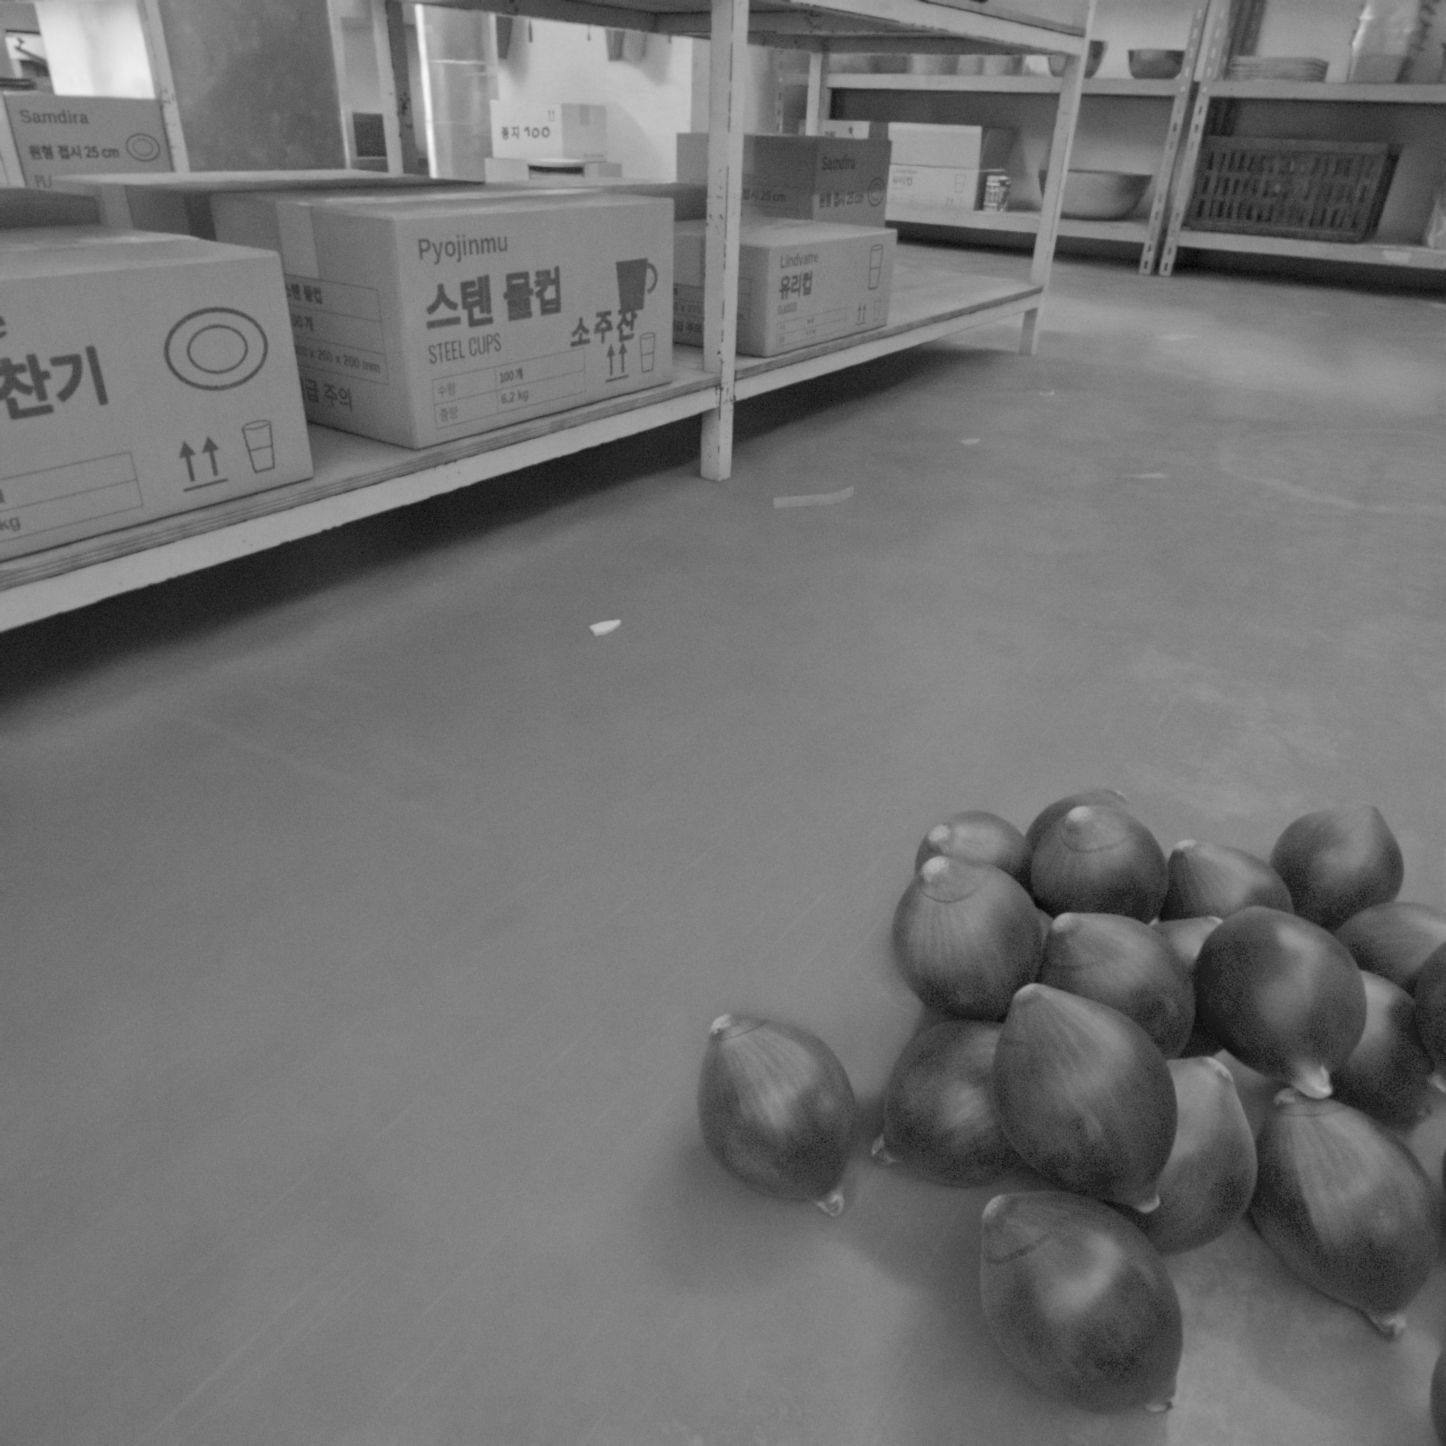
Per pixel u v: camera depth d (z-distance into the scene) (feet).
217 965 1.978
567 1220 1.551
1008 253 13.188
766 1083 1.494
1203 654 3.300
